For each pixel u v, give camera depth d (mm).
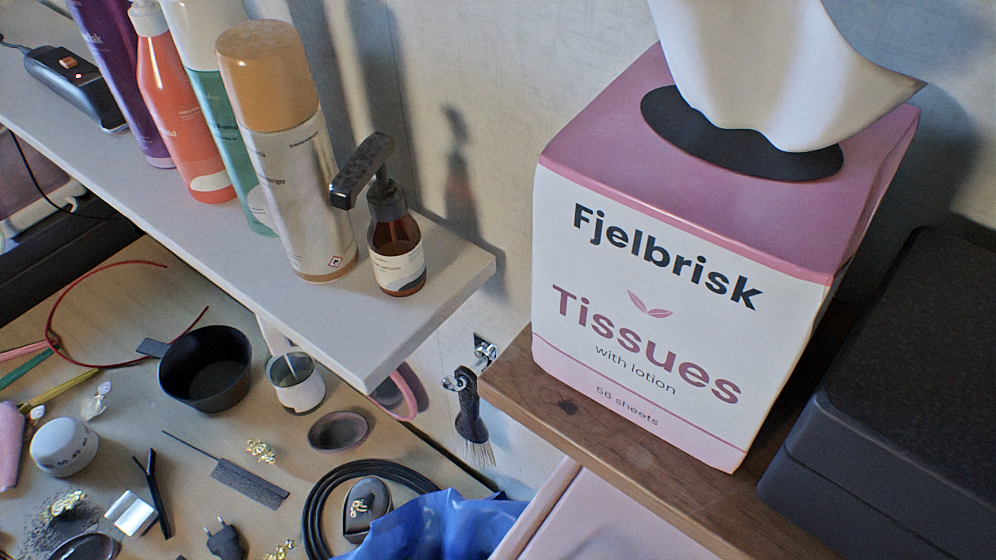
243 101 376
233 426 909
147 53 459
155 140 556
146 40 455
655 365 260
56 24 757
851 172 219
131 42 497
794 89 217
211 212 543
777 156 224
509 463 780
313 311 473
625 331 259
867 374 225
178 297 1062
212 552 789
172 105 477
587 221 232
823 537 258
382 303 477
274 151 399
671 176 219
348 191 378
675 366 253
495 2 368
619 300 249
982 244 281
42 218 1092
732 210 208
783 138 225
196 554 796
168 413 924
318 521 815
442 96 446
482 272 499
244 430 904
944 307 243
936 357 229
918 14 245
